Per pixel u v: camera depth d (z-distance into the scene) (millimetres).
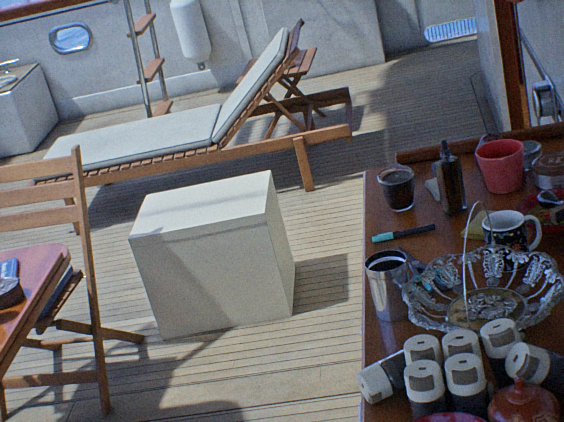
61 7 6420
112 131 5029
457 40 6223
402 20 6236
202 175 5127
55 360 3696
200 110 4986
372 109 5420
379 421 1477
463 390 1368
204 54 6290
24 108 6222
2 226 3376
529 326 1608
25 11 6458
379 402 1520
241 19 6330
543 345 1551
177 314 3589
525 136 2289
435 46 6221
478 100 5134
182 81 6574
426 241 1969
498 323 1450
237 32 6375
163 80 5583
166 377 3392
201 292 3539
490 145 2119
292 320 3536
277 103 4478
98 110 6736
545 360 1378
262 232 3410
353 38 6109
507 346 1418
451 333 1457
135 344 3658
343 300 3577
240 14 6315
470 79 5474
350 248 3944
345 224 4159
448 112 5085
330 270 3814
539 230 1800
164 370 3437
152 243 3456
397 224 2072
